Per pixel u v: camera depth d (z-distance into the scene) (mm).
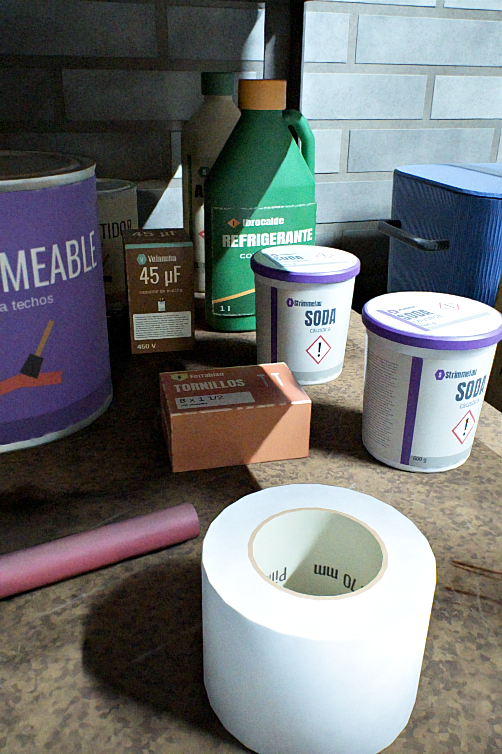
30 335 448
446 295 485
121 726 279
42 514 410
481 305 465
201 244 791
